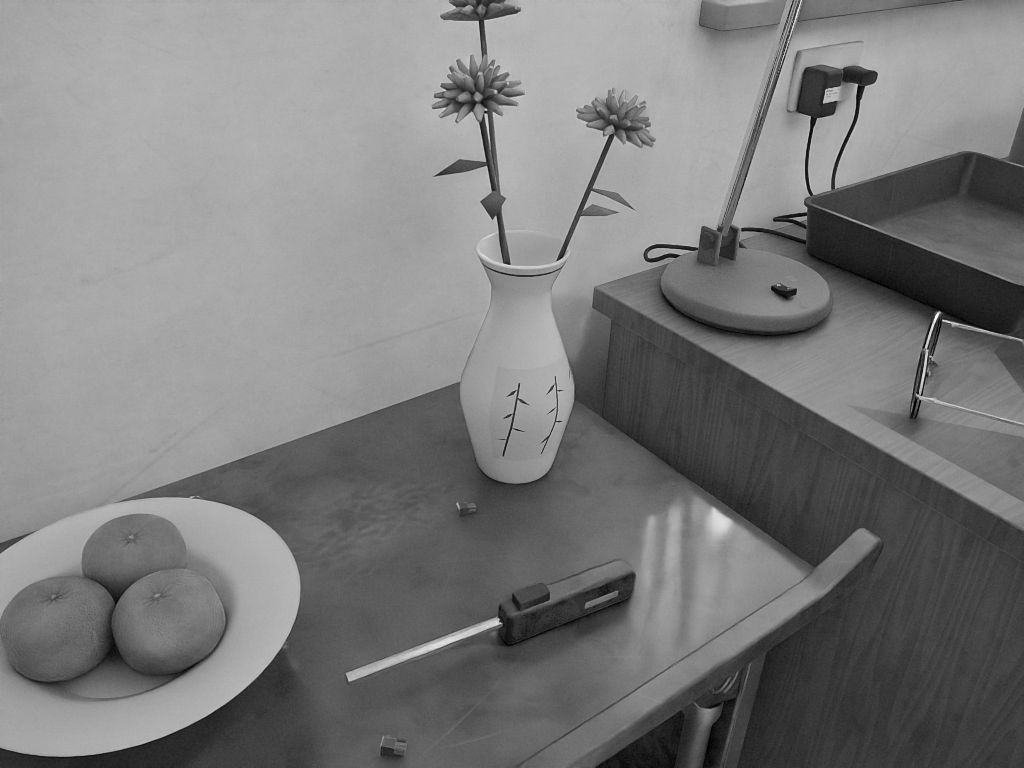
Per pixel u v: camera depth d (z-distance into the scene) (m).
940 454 0.698
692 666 0.589
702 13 0.930
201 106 0.676
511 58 0.821
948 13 1.201
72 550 0.605
